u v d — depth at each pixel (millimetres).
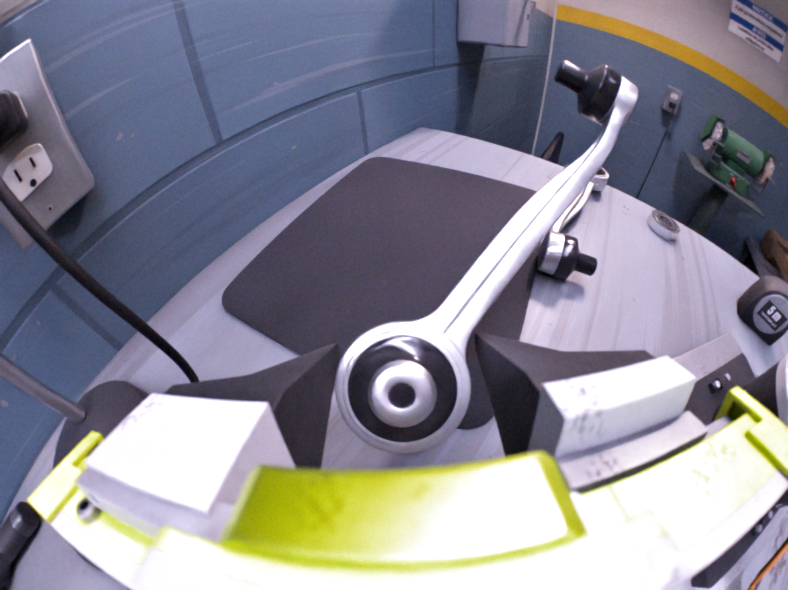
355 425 102
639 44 652
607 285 222
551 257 208
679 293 210
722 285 211
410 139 425
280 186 305
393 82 361
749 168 490
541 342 194
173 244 225
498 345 89
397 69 351
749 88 385
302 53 231
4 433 85
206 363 196
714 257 240
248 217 289
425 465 149
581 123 1111
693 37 448
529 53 748
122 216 171
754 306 158
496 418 85
